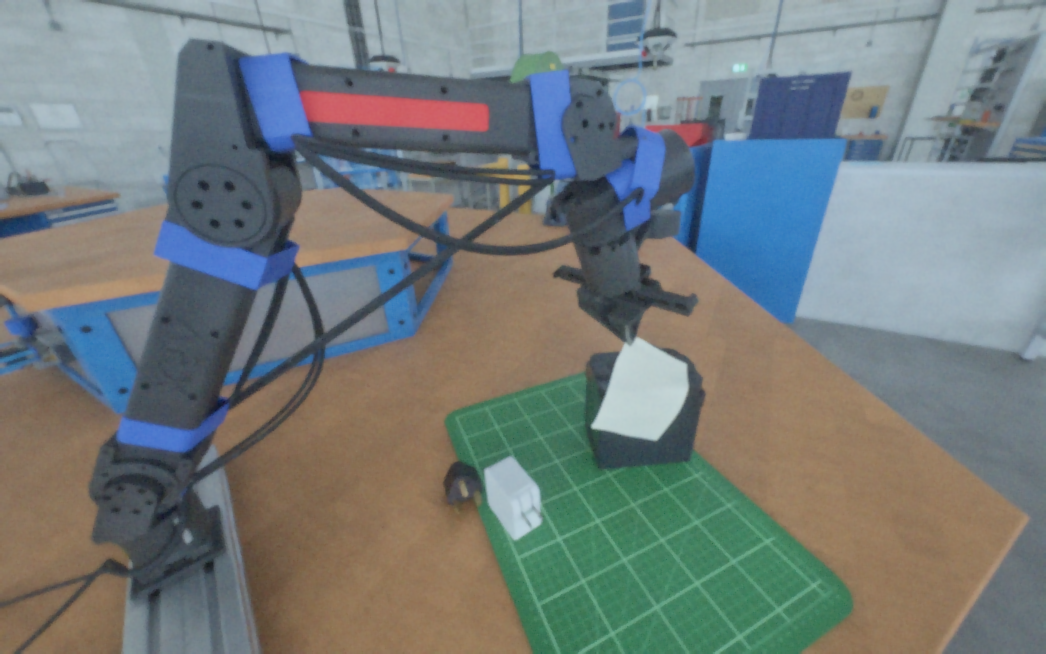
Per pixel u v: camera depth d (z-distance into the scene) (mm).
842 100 1988
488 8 12187
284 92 245
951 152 6557
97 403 688
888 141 9084
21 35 5004
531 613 369
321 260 708
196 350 298
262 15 7174
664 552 418
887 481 492
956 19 7600
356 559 423
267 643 356
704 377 703
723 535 433
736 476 506
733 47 9785
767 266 2417
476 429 596
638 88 11169
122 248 753
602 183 342
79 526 470
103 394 648
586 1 10954
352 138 269
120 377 642
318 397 684
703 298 1012
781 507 464
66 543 450
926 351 2370
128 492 317
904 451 535
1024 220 2112
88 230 913
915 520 444
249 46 7096
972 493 473
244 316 322
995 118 5424
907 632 349
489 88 279
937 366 2227
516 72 5044
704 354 771
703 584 388
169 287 276
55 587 372
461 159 5899
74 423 641
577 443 564
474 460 541
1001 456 1636
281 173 290
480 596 386
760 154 2211
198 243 268
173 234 262
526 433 585
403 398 674
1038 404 1916
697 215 2779
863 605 369
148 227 923
